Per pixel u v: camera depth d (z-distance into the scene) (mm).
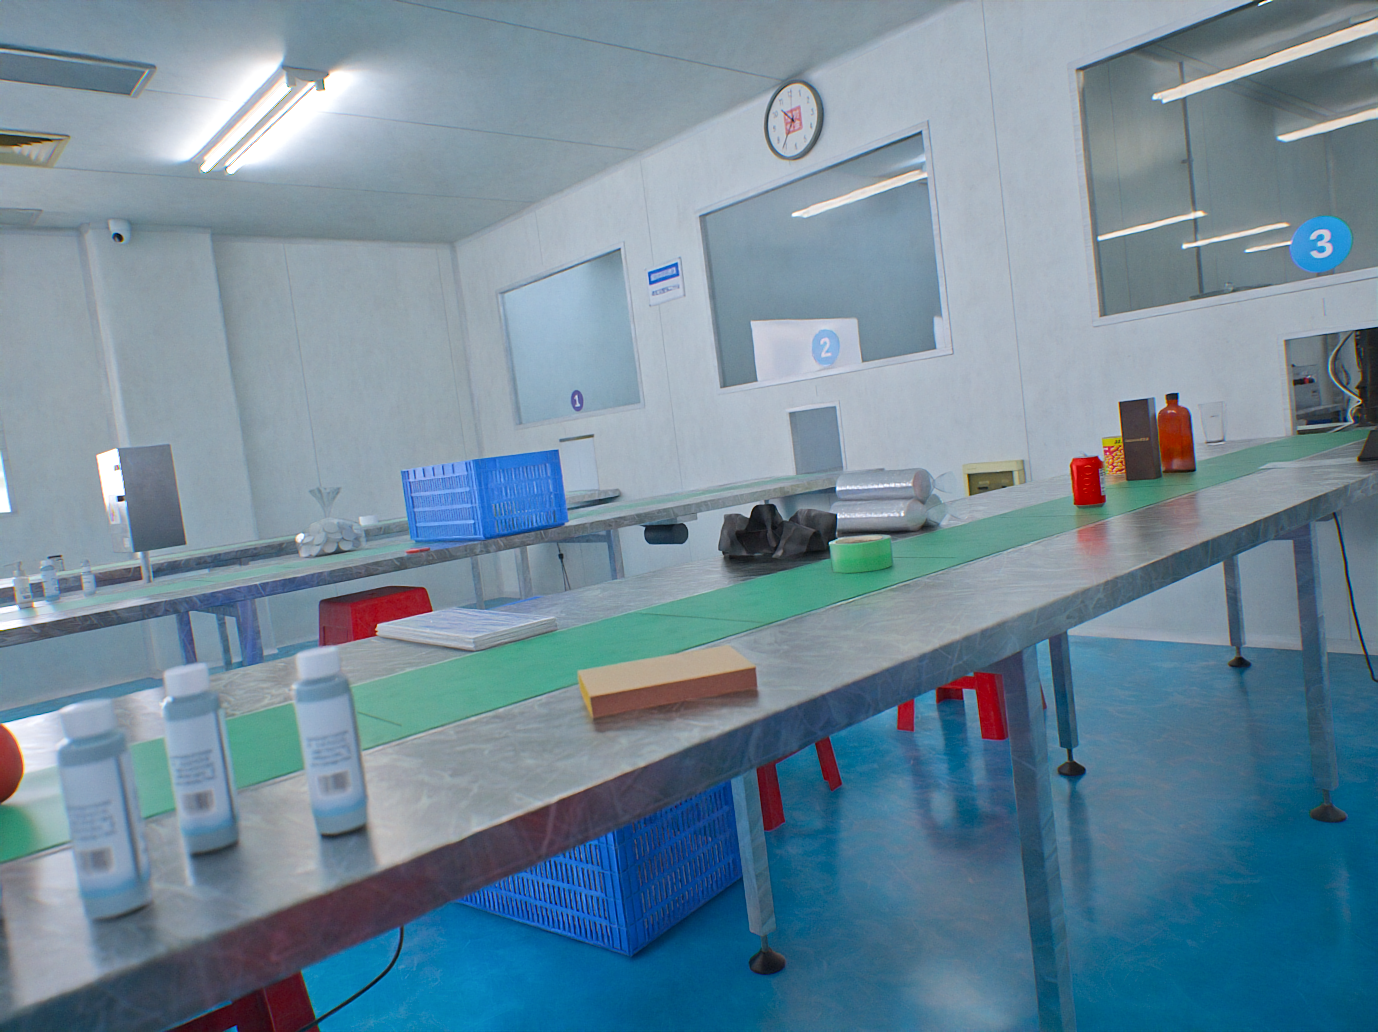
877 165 6888
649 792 809
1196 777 2562
